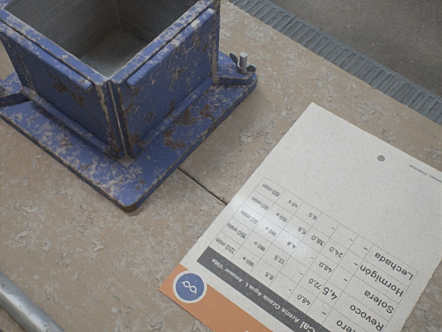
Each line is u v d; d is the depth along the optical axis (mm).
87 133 437
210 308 394
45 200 440
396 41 1646
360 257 414
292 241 420
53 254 417
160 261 413
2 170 455
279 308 394
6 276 401
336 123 477
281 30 1672
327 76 505
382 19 1692
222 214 432
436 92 1548
